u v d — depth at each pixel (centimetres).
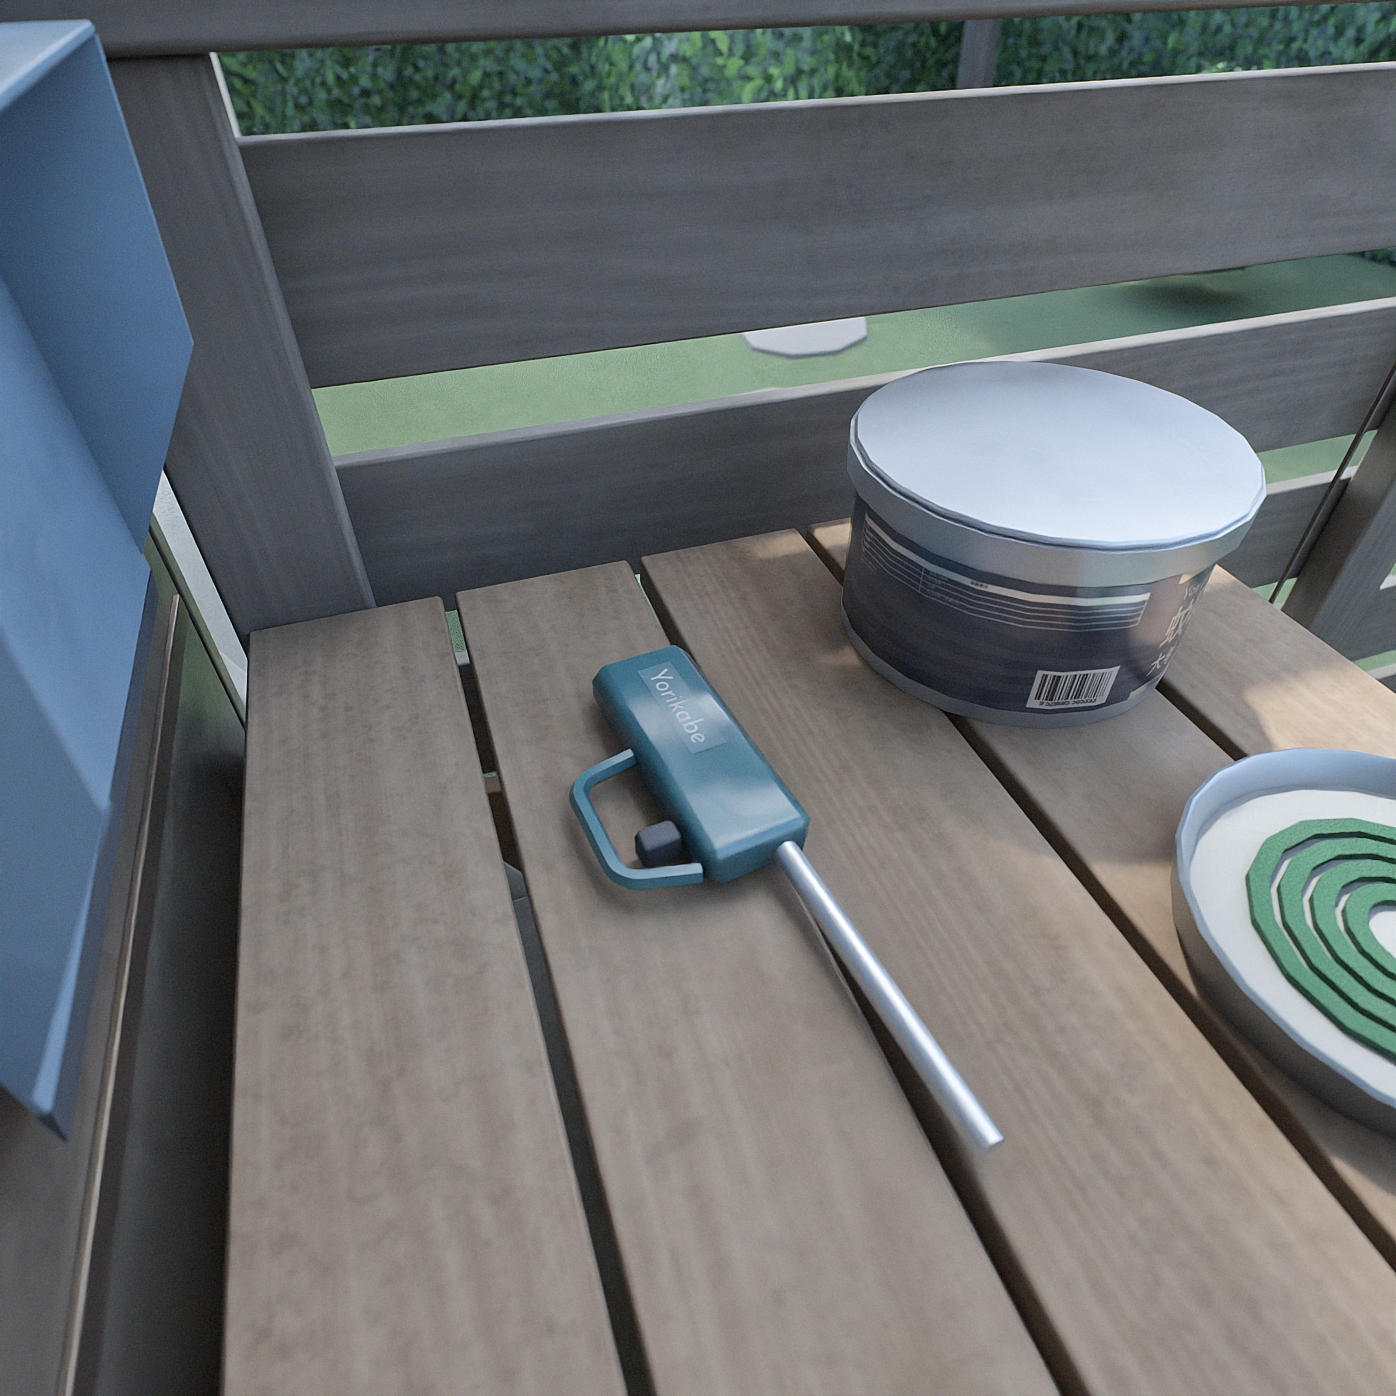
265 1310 22.5
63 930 16.5
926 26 515.3
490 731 38.0
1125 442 36.9
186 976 33.6
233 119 239.4
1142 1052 27.5
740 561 47.3
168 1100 29.6
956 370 42.3
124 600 31.6
